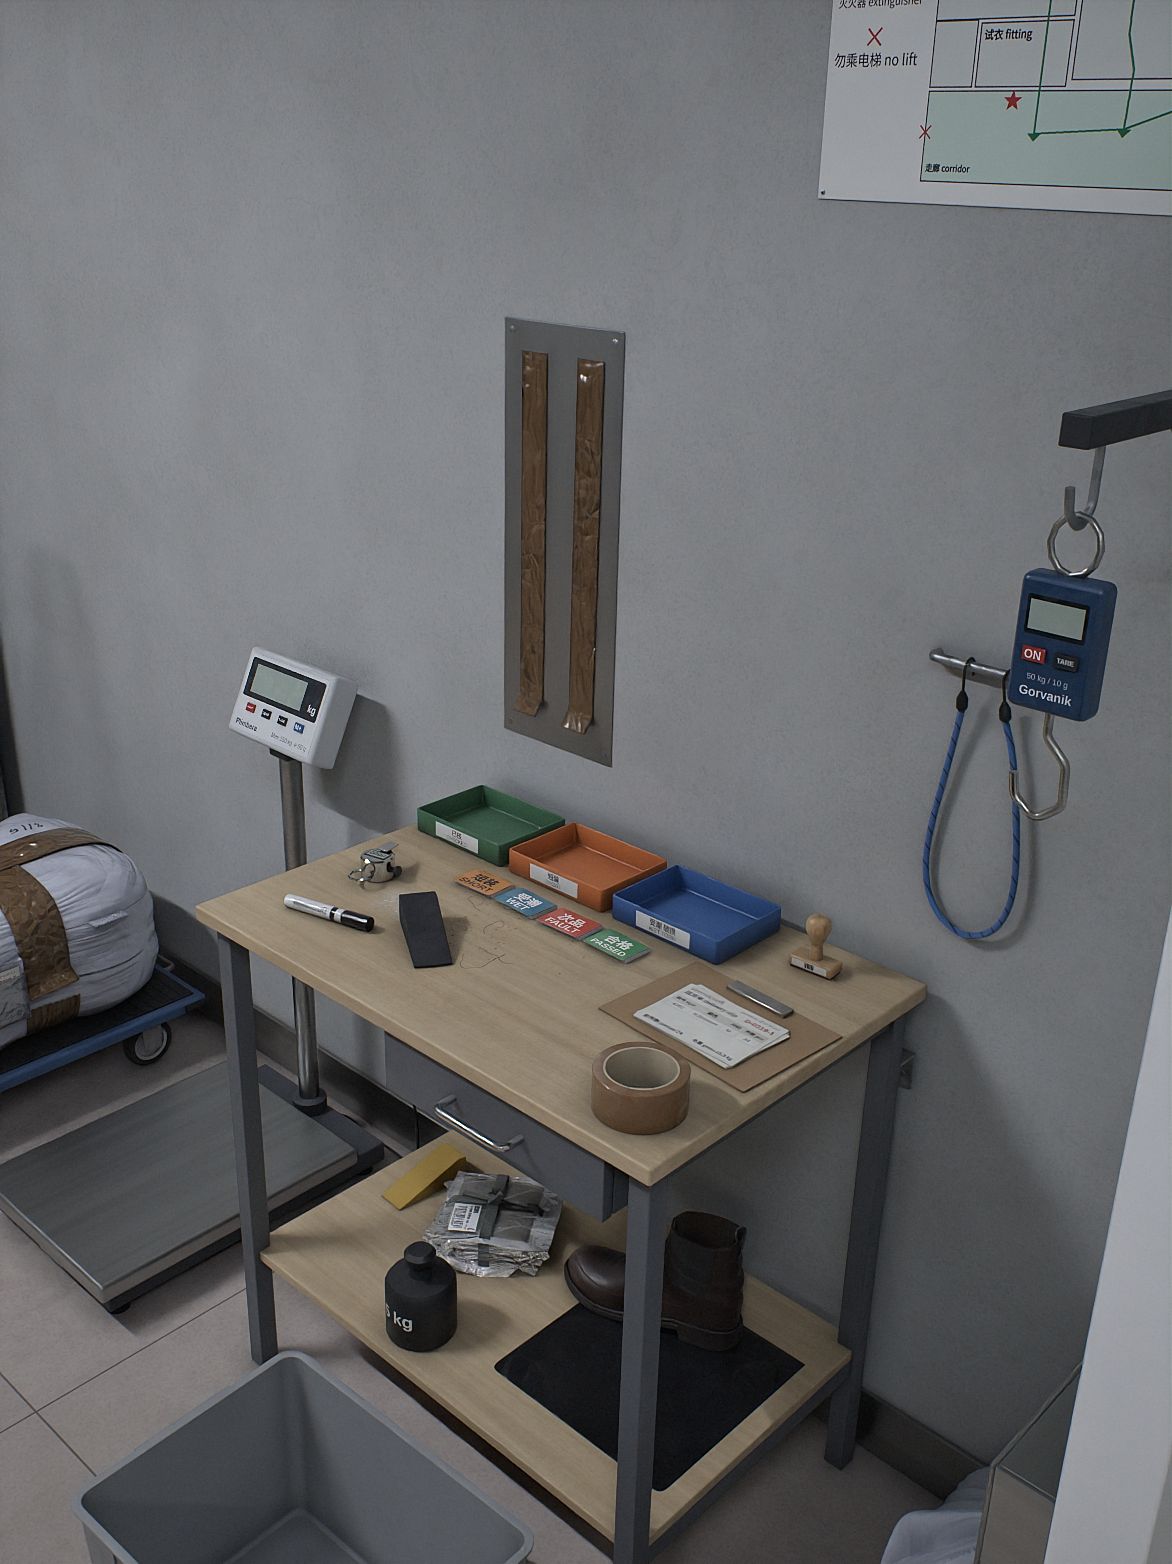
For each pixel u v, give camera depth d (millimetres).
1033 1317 1917
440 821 2200
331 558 2495
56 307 2873
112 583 3010
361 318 2282
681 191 1821
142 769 3132
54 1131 2833
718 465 1894
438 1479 1821
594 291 1956
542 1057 1693
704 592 1966
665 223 1850
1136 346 1499
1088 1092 1771
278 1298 2440
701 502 1929
